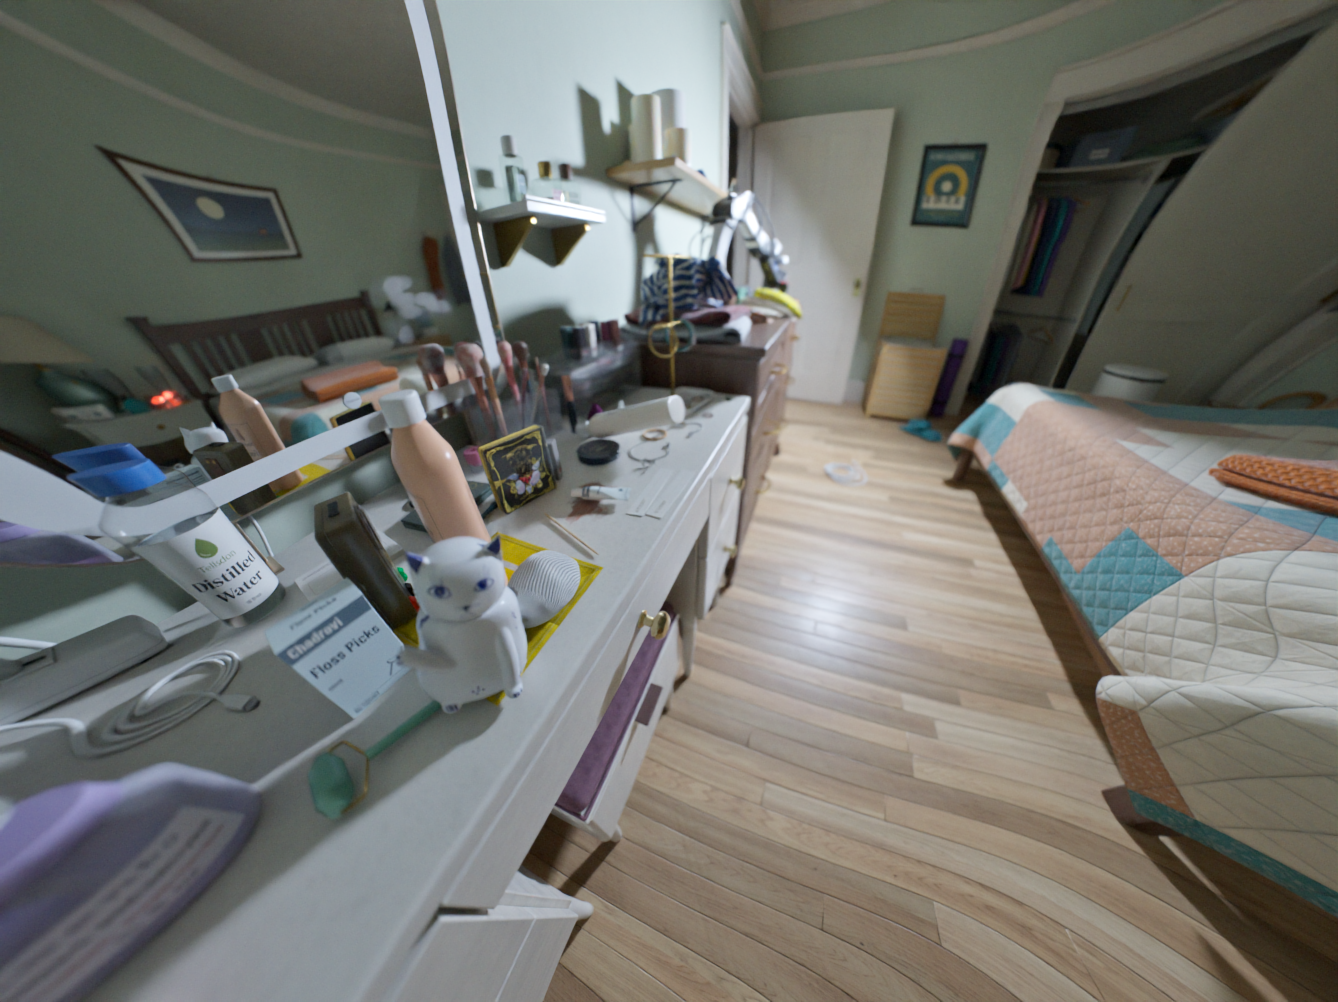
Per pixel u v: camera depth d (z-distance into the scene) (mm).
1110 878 525
